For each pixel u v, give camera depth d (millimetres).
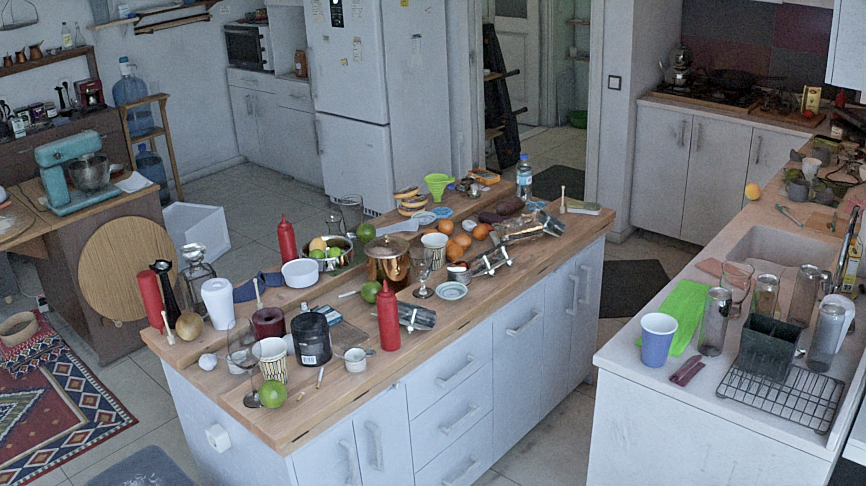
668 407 1547
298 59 4779
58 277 3171
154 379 3082
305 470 1658
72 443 2665
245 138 5590
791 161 2799
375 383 1733
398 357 1785
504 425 2402
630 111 3750
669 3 3795
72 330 3485
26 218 2852
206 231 4068
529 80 6152
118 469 1953
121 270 3074
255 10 5379
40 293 3871
